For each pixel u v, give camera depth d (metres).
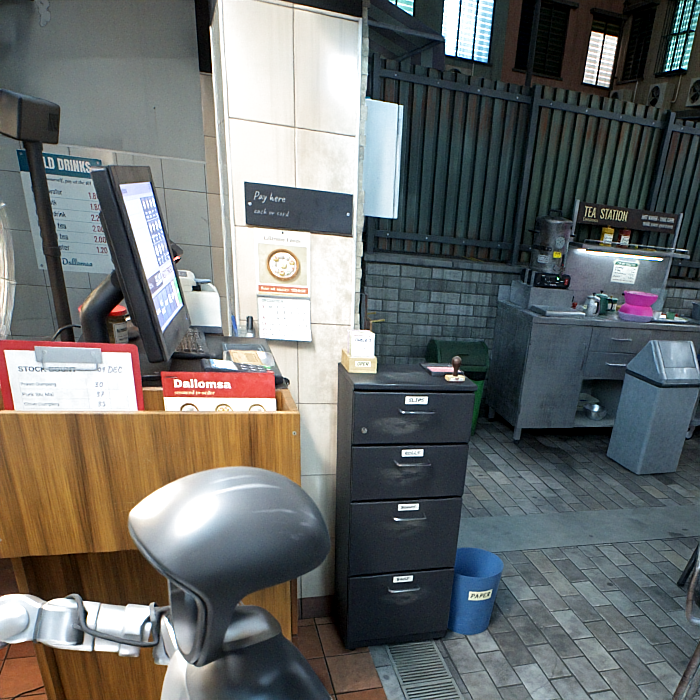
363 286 4.422
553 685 2.397
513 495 3.884
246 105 1.716
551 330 4.305
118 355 1.277
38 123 1.471
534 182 4.525
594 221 4.623
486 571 2.668
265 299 1.952
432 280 4.512
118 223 1.168
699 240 5.166
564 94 4.336
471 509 3.646
